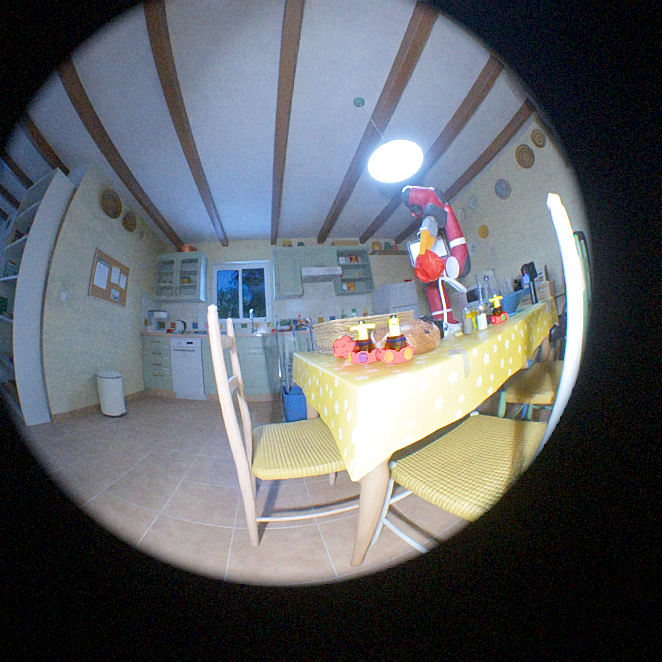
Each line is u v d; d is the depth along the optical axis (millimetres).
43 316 795
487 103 726
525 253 1239
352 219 3079
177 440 1107
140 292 2478
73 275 1207
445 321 649
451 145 1435
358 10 400
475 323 501
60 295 1016
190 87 975
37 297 759
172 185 2011
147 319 2596
